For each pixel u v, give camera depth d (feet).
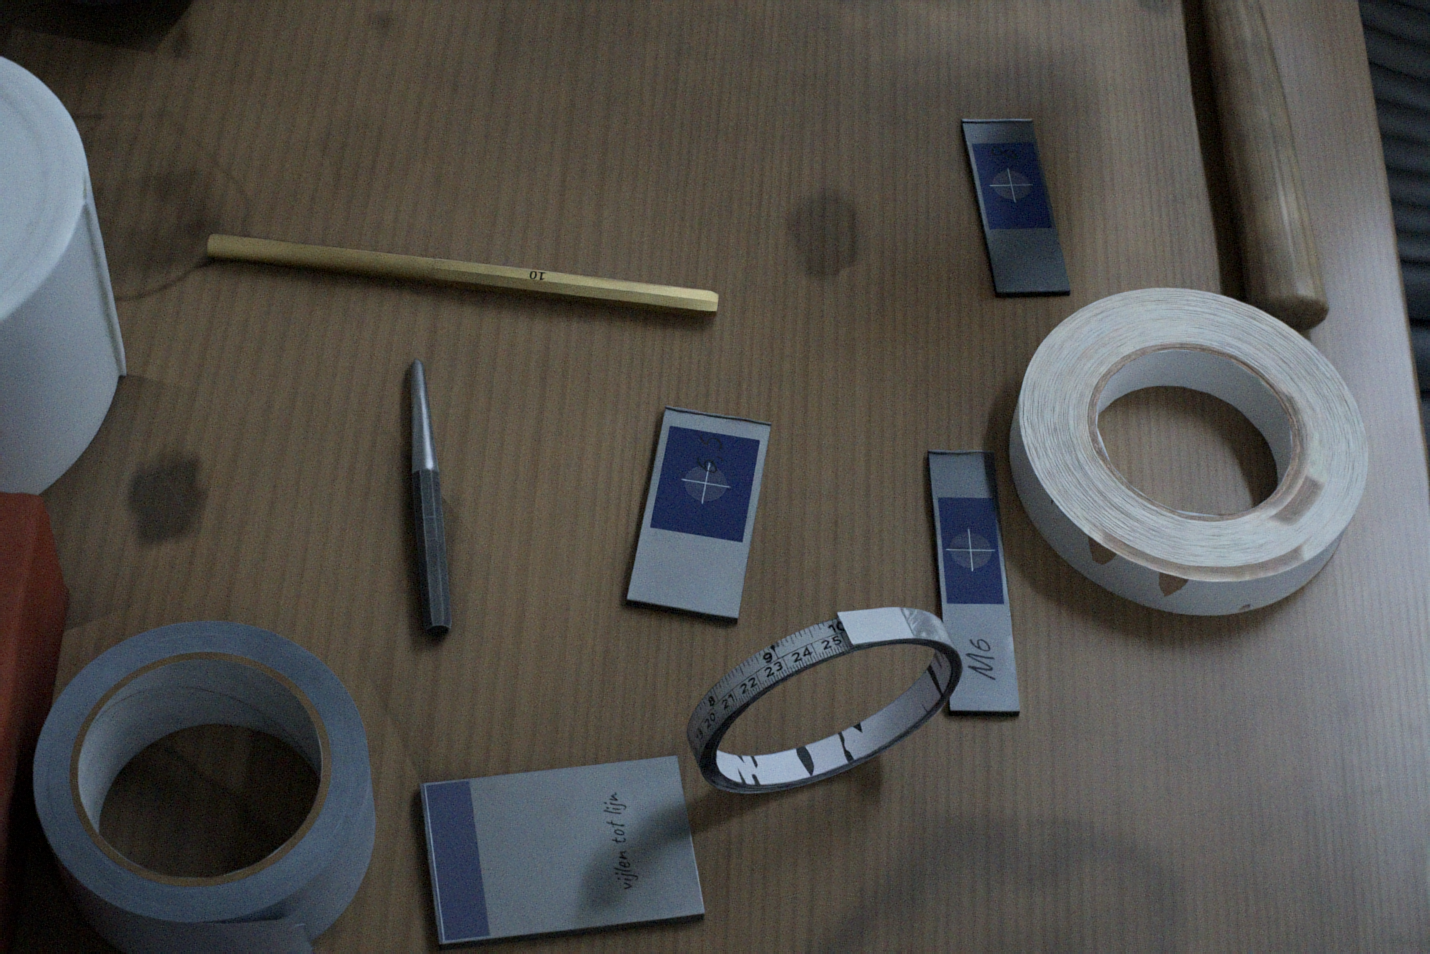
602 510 2.993
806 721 2.849
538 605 2.914
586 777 2.770
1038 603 2.956
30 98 2.855
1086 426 3.008
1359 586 2.997
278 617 2.883
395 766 2.785
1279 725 2.881
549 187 3.270
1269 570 2.907
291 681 2.669
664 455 3.023
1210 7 3.463
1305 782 2.840
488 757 2.798
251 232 3.200
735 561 2.945
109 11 3.408
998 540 2.987
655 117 3.351
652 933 2.690
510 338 3.128
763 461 3.027
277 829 2.731
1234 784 2.834
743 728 2.839
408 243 3.204
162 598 2.887
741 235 3.244
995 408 3.113
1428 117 5.815
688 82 3.390
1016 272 3.221
